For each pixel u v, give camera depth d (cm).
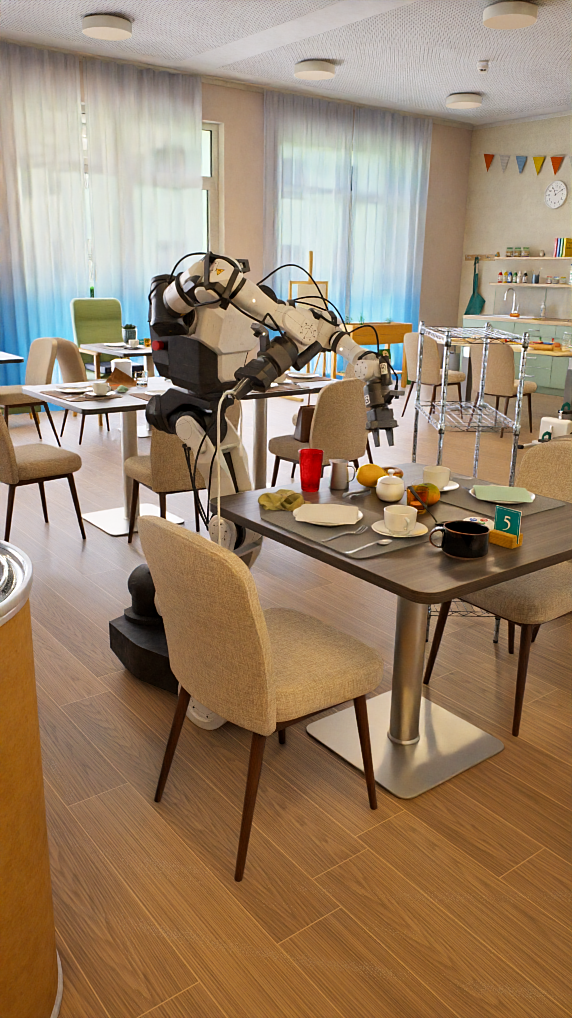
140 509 483.7
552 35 660.6
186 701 214.2
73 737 250.4
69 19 641.9
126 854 201.0
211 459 256.5
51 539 431.1
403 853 203.1
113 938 175.8
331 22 637.0
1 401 613.2
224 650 182.3
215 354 245.2
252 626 173.3
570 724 262.8
